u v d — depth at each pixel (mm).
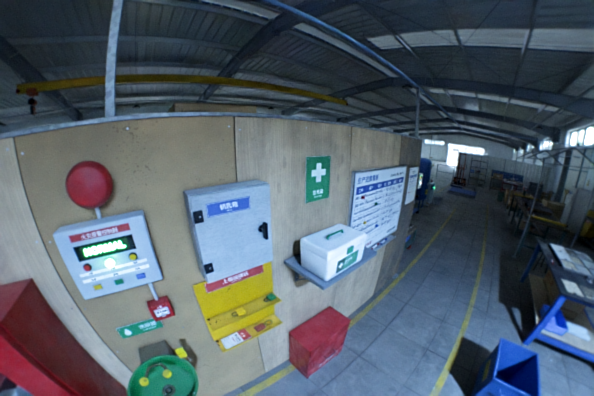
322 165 1055
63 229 387
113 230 475
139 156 535
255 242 782
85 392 328
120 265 503
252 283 954
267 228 751
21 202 308
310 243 912
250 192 714
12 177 280
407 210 2129
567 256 1208
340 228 1061
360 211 1396
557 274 1046
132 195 549
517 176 7203
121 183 517
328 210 1185
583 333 729
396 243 2167
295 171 956
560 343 795
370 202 1459
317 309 1436
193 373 591
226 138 709
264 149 822
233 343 882
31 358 218
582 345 663
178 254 695
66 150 380
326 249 853
